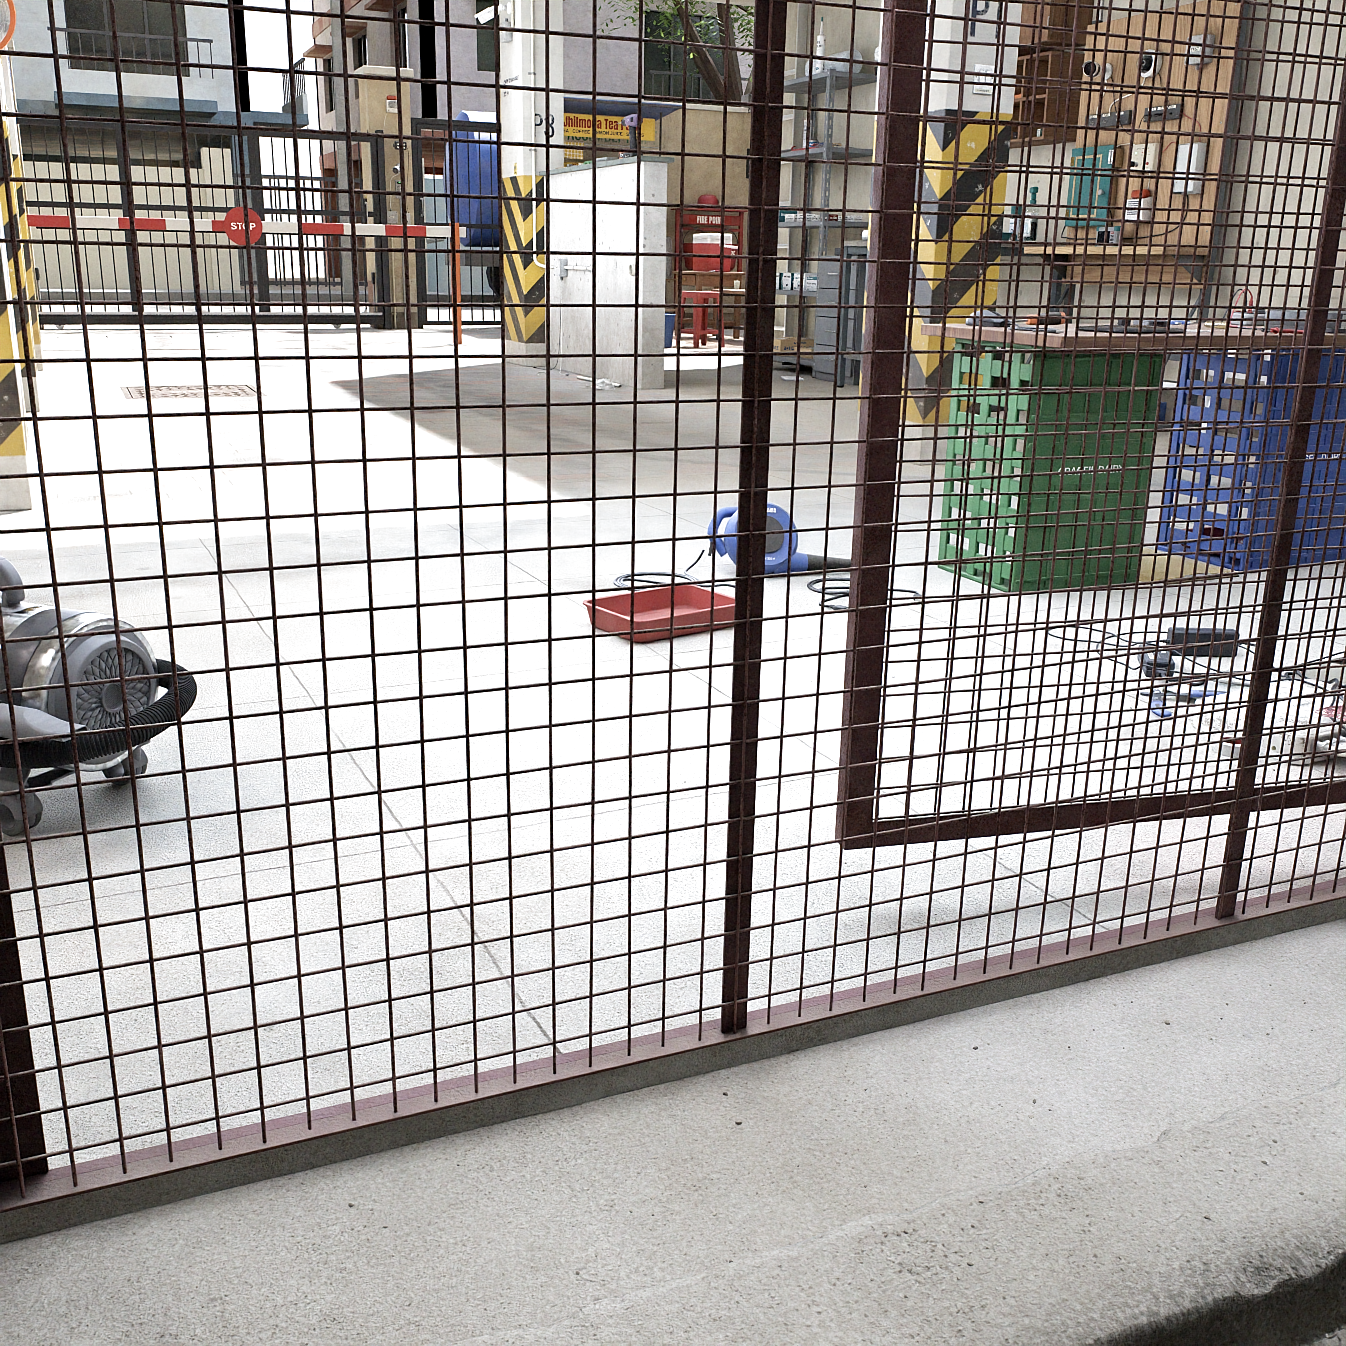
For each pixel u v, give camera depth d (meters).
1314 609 1.359
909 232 1.283
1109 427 2.948
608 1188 1.049
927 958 1.282
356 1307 0.925
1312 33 5.403
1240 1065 1.228
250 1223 1.003
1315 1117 1.045
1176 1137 1.018
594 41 0.916
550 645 1.026
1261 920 1.452
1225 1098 1.178
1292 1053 1.248
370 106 12.561
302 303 0.887
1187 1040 1.266
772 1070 1.206
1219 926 1.425
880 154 1.271
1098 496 2.984
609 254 0.965
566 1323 0.831
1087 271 6.535
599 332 8.003
